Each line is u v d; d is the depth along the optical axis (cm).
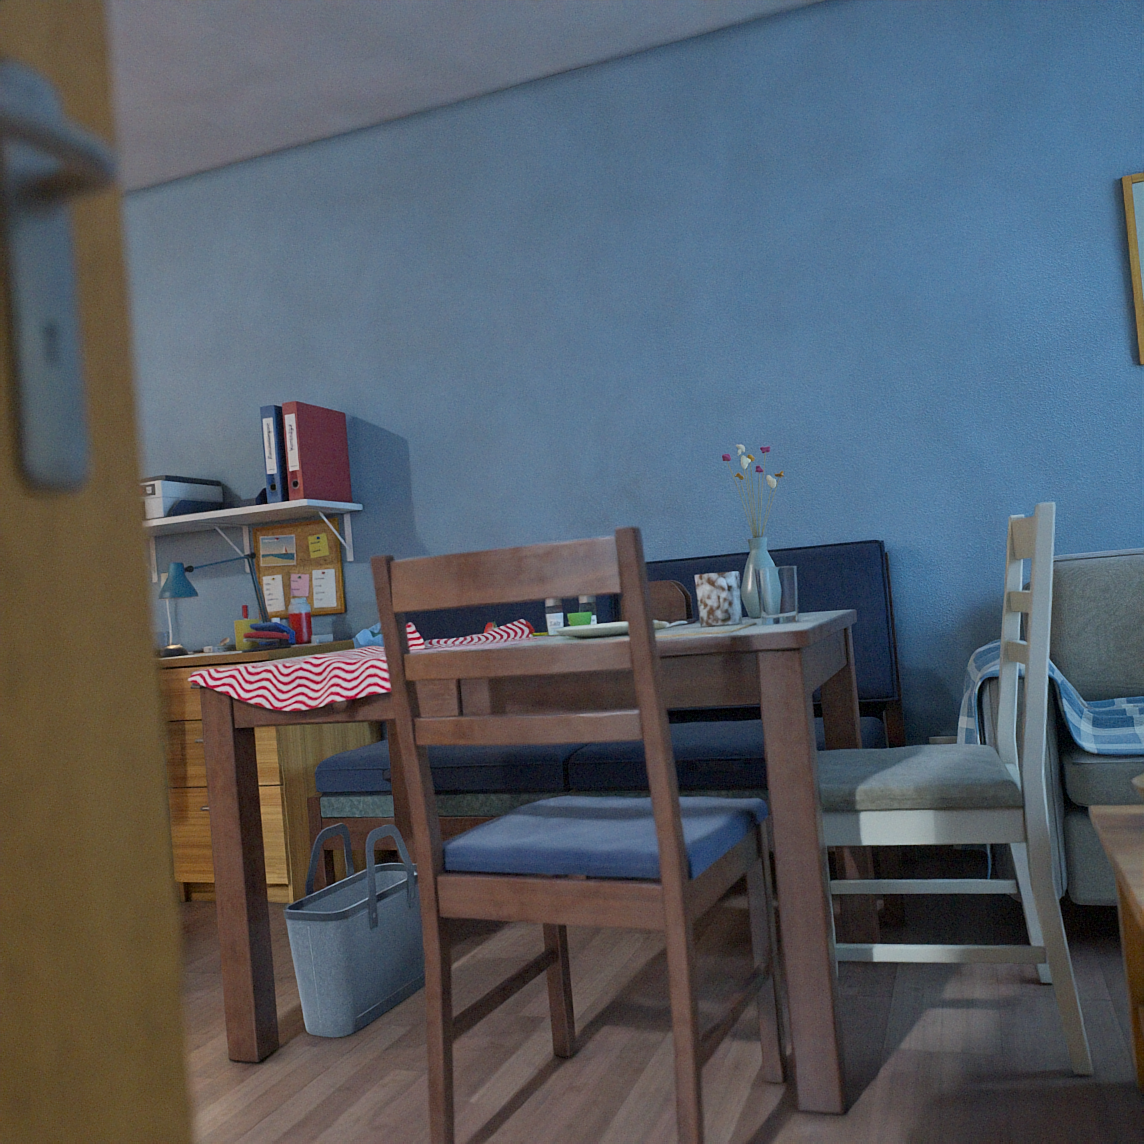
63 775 53.7
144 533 60.5
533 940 256.8
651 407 327.6
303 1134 169.7
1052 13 286.7
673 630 189.8
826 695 225.9
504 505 345.5
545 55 325.1
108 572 57.7
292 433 337.8
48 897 52.1
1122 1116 153.8
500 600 142.8
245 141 365.3
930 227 298.2
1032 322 289.2
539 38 315.0
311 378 371.2
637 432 329.2
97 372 58.2
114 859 56.3
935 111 297.5
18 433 52.6
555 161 338.1
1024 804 168.8
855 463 306.1
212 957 265.3
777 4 307.7
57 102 56.4
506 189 344.2
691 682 168.5
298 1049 203.6
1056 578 262.5
